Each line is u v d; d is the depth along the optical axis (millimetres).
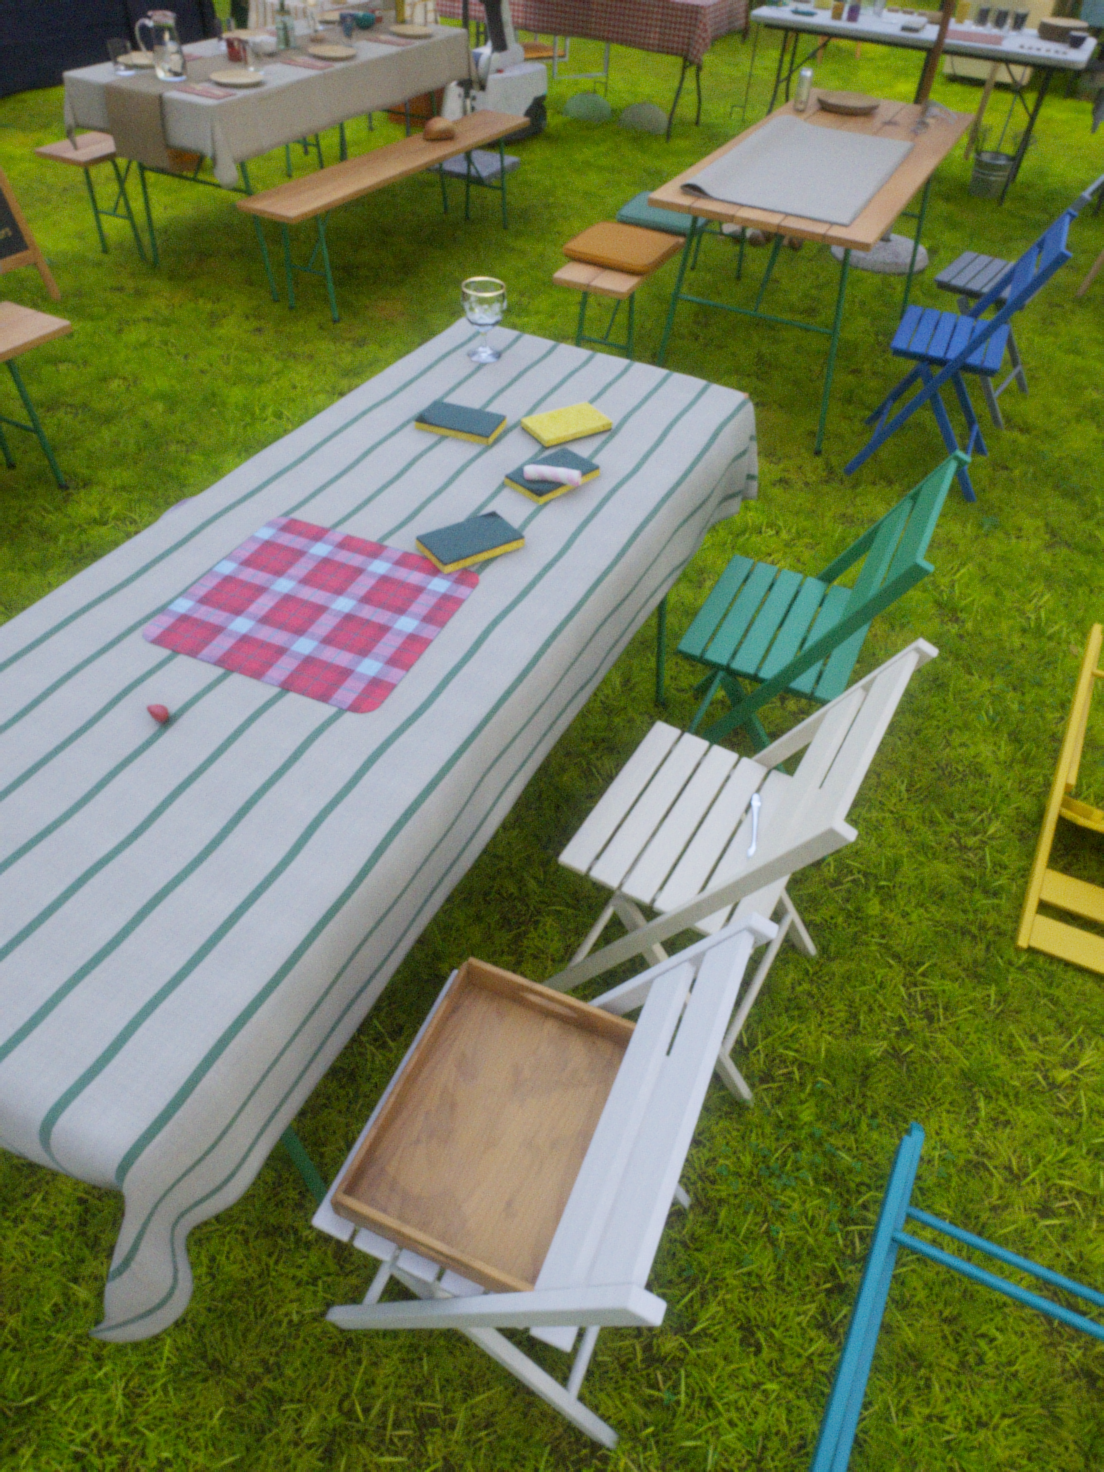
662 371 2007
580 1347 1329
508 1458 1315
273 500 1602
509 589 1463
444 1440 1334
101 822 1111
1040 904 2033
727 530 2945
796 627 1934
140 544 1485
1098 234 5140
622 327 4003
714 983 1000
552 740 1535
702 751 1675
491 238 4689
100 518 2847
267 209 3478
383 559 1498
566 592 1457
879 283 4504
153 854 1083
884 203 2919
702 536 1941
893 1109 1686
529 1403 1370
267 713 1250
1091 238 5122
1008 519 3111
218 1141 953
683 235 3489
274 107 3569
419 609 1415
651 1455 1335
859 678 2503
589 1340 1331
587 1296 815
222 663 1311
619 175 5470
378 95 4036
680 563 1834
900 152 3308
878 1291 1339
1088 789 2275
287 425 3260
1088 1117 1708
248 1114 997
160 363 3536
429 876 1242
